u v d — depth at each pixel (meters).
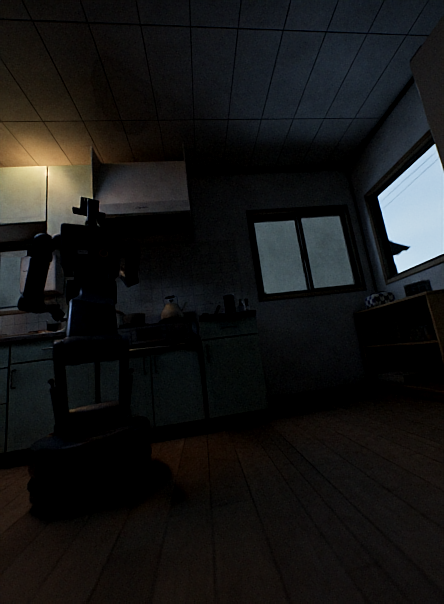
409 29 1.777
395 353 2.602
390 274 2.631
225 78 1.933
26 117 2.022
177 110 2.129
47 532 0.901
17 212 2.179
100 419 1.224
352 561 0.618
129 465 1.122
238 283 2.641
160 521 0.877
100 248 1.391
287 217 2.948
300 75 1.983
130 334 1.902
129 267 1.650
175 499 1.005
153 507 0.969
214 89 2.002
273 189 2.925
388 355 2.603
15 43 1.574
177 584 0.620
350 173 3.043
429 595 0.516
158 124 2.231
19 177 2.244
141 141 2.377
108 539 0.820
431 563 0.585
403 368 2.518
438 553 0.608
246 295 2.632
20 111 1.972
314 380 2.530
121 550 0.762
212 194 2.826
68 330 1.102
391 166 2.434
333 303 2.720
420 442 1.218
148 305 2.494
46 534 0.890
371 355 2.583
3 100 1.880
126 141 2.355
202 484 1.095
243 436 1.653
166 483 1.149
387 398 2.129
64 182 2.280
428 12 1.696
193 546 0.739
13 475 1.507
